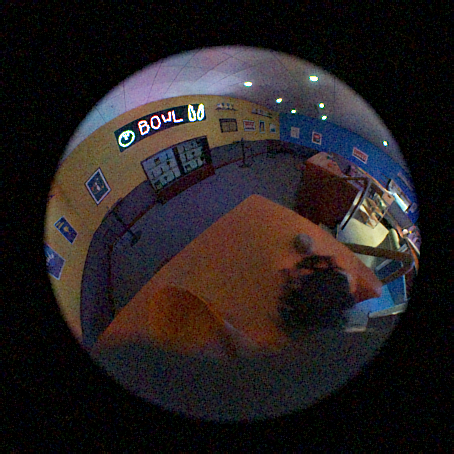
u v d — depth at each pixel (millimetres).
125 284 1262
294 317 104
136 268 1488
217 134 2803
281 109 2673
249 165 3630
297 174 2994
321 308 92
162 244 1770
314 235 327
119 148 912
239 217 423
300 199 1506
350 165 2210
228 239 366
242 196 2317
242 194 2368
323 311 83
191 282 287
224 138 3101
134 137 1059
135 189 2025
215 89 985
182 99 1024
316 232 333
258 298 242
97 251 1175
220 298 253
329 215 1214
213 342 53
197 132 2306
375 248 140
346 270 215
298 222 373
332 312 71
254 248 333
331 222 1241
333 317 61
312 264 140
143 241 1902
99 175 810
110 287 1120
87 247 788
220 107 1862
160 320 98
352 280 183
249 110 2587
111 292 1059
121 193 1697
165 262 666
